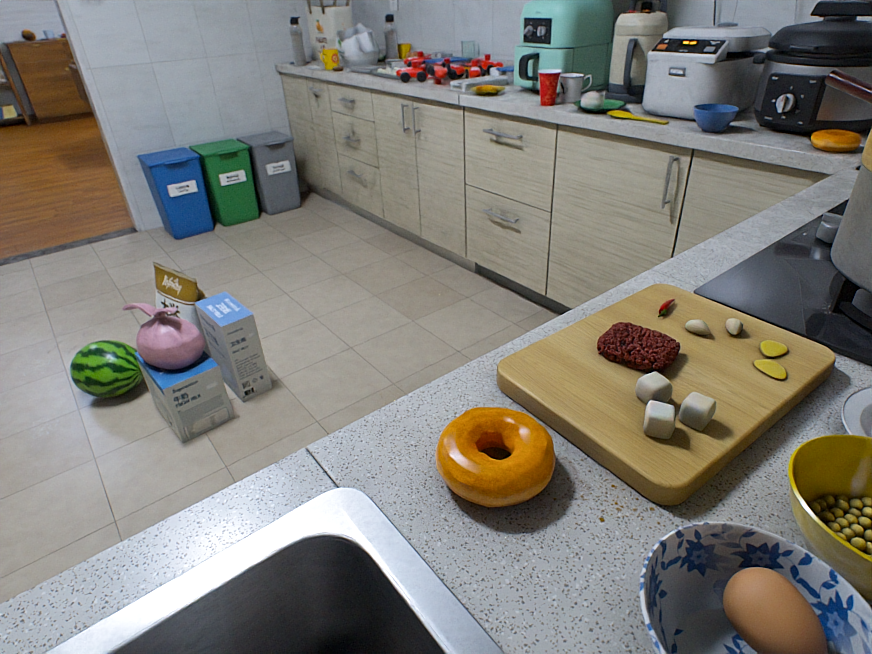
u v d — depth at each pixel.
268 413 1.813
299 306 2.428
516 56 2.106
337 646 0.483
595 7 1.934
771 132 1.467
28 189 4.119
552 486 0.459
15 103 6.390
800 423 0.513
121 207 3.682
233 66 3.253
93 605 0.383
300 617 0.451
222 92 3.270
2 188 4.165
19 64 5.974
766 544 0.340
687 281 0.762
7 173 4.534
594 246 1.926
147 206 3.254
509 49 2.653
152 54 2.978
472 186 2.339
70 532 1.433
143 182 3.192
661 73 1.611
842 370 0.580
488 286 2.528
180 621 0.377
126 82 2.954
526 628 0.359
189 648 0.390
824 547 0.348
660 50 1.599
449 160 2.398
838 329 0.632
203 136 3.299
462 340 2.148
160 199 3.012
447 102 2.239
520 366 0.566
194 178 3.058
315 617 0.460
